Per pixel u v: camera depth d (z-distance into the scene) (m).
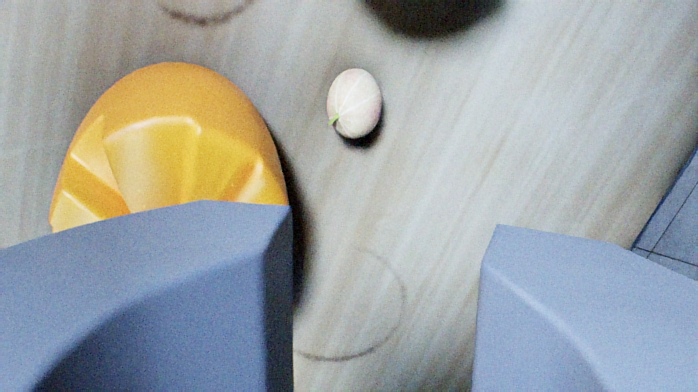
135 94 0.197
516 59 0.285
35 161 0.224
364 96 0.250
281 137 0.265
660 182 0.353
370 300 0.330
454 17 0.265
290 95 0.257
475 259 0.339
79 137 0.193
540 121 0.307
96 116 0.194
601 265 0.073
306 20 0.243
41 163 0.226
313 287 0.313
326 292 0.317
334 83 0.251
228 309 0.054
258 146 0.216
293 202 0.284
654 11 0.295
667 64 0.314
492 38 0.276
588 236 0.357
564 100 0.305
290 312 0.085
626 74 0.309
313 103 0.263
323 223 0.295
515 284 0.059
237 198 0.216
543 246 0.078
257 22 0.236
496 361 0.062
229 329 0.055
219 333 0.053
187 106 0.198
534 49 0.286
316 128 0.269
